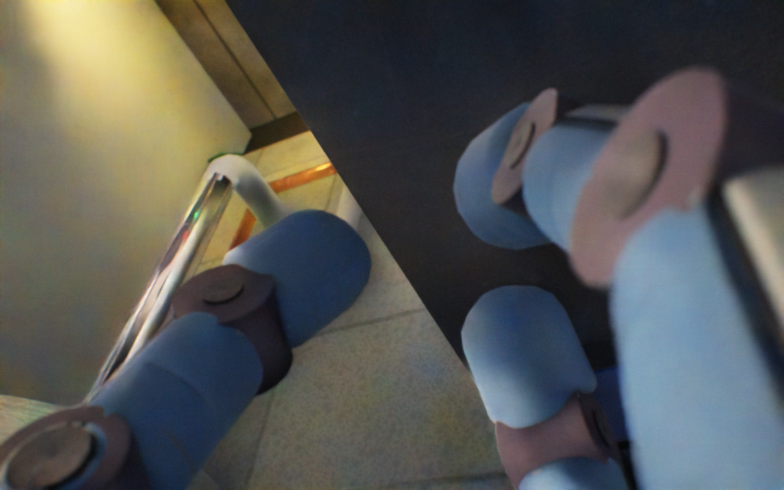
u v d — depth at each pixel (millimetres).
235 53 1200
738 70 187
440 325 286
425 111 209
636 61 189
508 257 251
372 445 611
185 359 86
